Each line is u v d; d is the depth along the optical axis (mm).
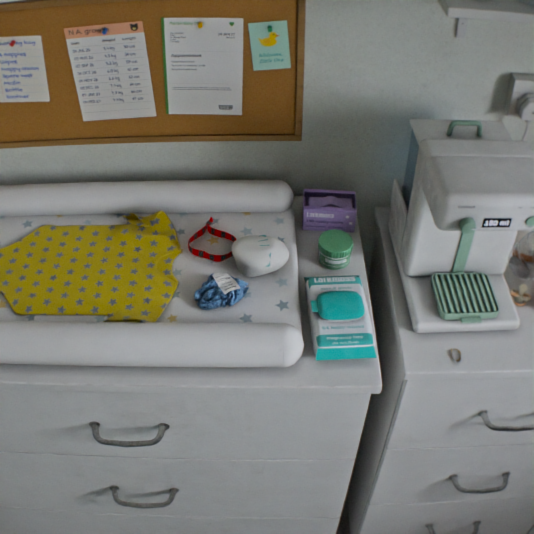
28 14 1239
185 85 1338
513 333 1250
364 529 1700
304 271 1351
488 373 1200
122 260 1352
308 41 1265
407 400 1289
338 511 1522
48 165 1514
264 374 1193
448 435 1371
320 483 1431
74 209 1453
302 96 1335
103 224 1435
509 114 1299
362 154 1443
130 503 1458
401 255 1338
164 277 1314
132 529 1645
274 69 1300
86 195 1443
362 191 1514
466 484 1519
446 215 1071
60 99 1375
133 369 1217
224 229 1401
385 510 1620
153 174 1518
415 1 1183
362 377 1174
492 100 1317
